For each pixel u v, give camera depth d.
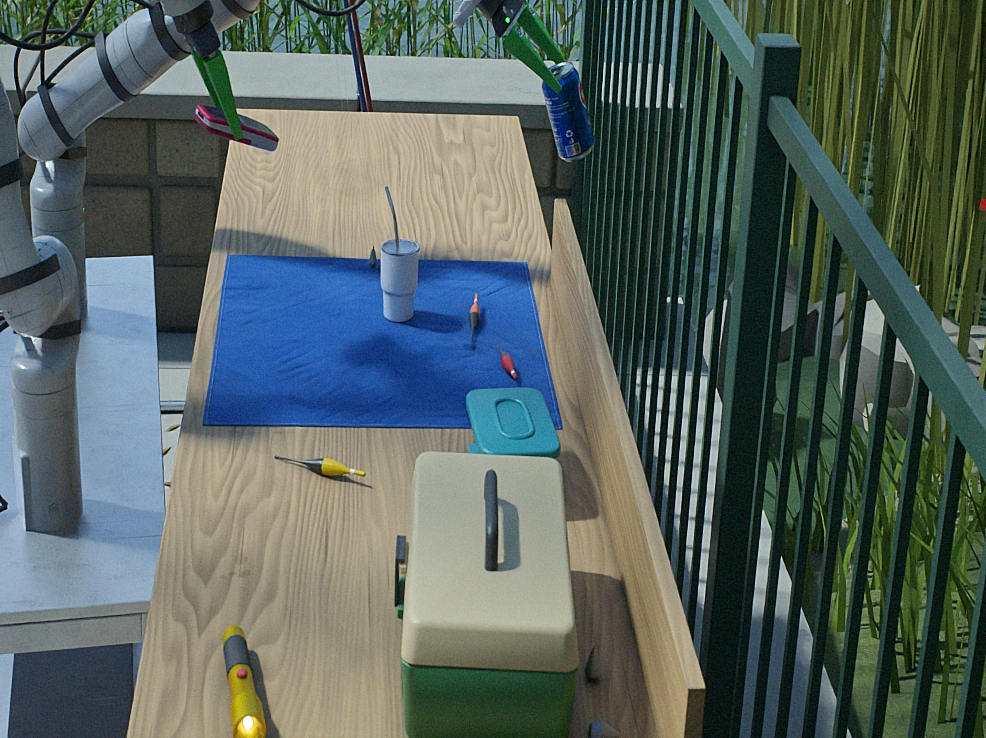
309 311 2.574
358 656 1.849
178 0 2.275
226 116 2.355
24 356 2.296
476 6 2.618
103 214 4.413
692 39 3.054
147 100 4.297
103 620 2.226
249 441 2.233
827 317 2.199
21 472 2.324
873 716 1.982
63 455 2.330
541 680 1.692
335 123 3.295
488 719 1.711
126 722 2.732
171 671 1.810
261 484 2.143
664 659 1.723
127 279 3.067
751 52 2.635
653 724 1.774
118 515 2.398
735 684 2.675
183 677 1.802
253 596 1.934
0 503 2.409
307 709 1.767
